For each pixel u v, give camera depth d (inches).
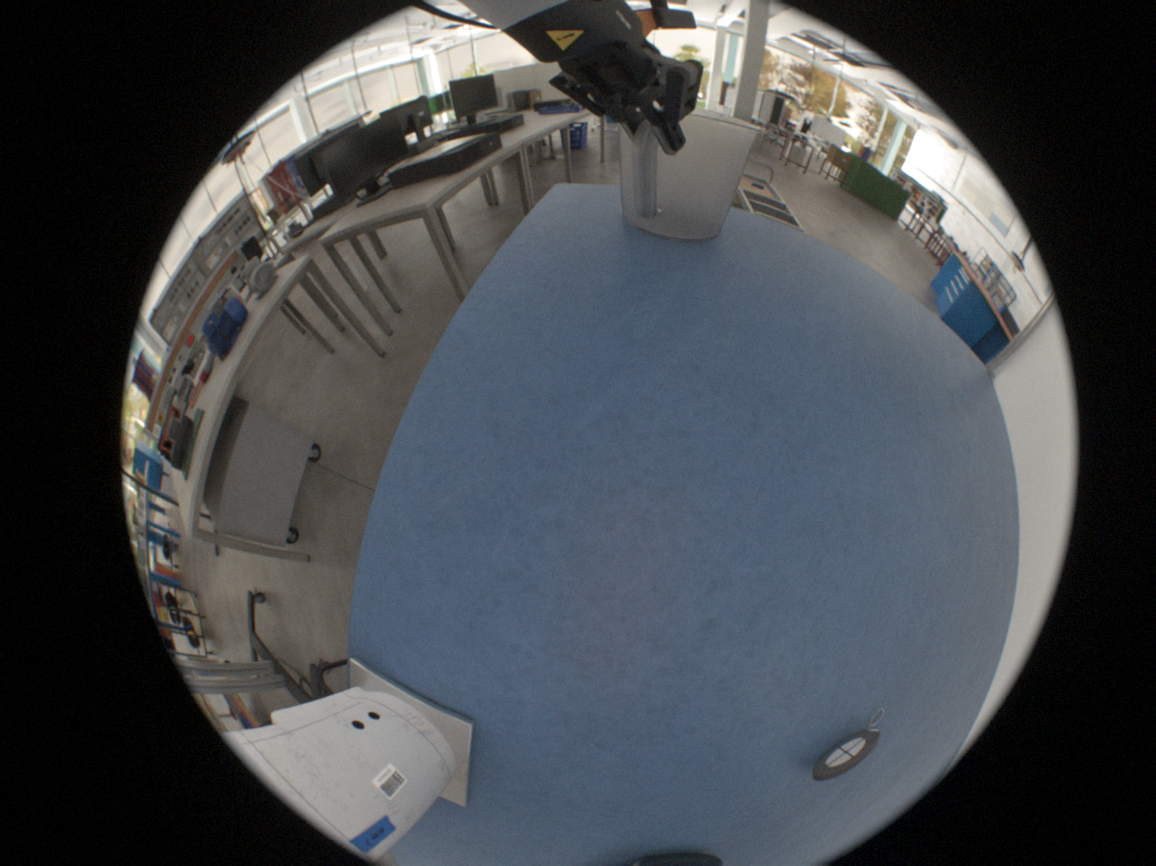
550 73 81.50
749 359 8.80
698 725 5.01
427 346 51.74
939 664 3.88
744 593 6.33
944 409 8.44
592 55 2.59
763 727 4.75
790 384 8.49
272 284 22.75
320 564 35.75
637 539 6.89
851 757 2.75
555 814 3.63
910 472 7.30
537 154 88.57
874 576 6.12
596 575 6.59
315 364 52.37
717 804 3.57
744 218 12.78
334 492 40.84
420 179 27.91
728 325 9.32
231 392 17.61
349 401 47.72
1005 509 5.80
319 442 44.46
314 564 35.59
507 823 3.23
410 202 24.70
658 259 10.63
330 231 26.37
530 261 10.62
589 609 6.30
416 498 7.20
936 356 9.88
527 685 5.53
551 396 8.27
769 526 6.92
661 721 5.13
